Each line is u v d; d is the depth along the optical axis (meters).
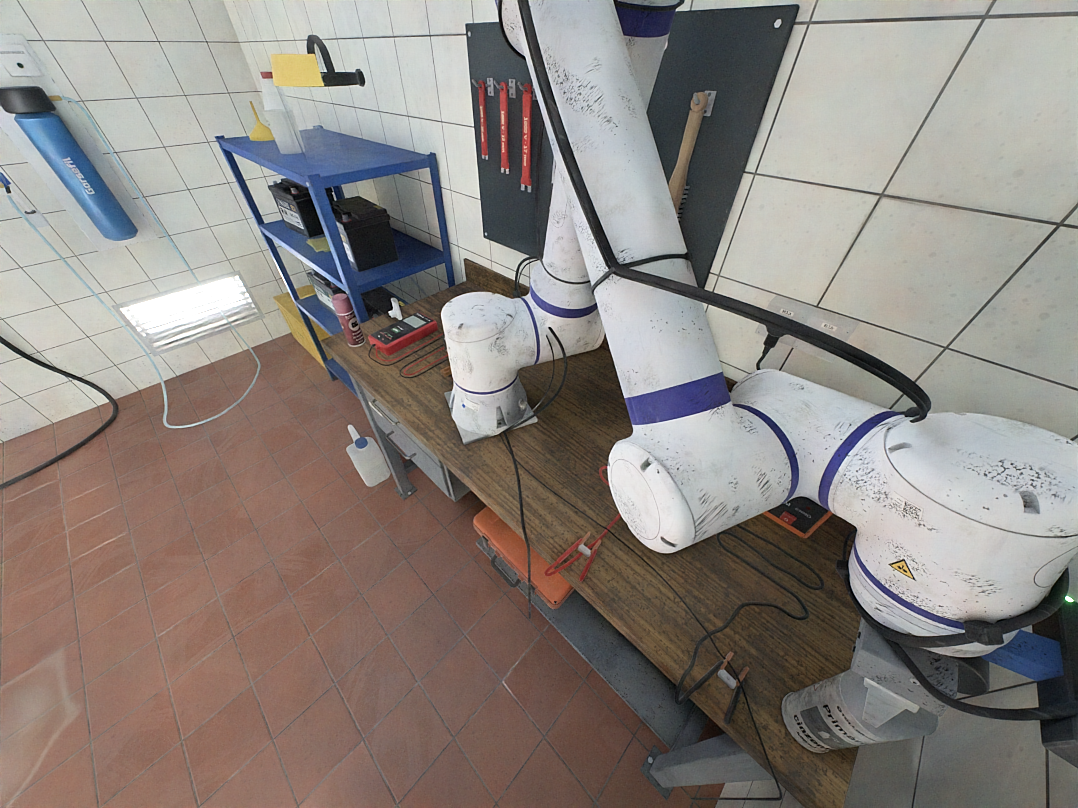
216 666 1.307
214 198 2.189
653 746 1.151
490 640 1.363
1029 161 0.492
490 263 1.398
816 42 0.571
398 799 1.074
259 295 2.585
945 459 0.245
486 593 1.481
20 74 1.554
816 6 0.554
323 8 1.352
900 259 0.623
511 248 1.256
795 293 0.753
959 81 0.500
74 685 1.268
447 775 1.110
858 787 0.631
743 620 0.621
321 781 1.101
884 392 0.730
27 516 1.728
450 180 1.326
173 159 2.003
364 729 1.185
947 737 0.538
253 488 1.836
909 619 0.289
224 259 2.356
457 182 1.305
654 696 1.111
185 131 1.985
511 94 0.965
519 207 1.141
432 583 1.509
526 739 1.168
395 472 1.679
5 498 1.797
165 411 2.199
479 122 1.088
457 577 1.526
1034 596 0.242
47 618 1.418
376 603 1.455
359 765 1.126
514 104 0.977
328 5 1.324
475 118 1.091
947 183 0.549
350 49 1.358
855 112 0.578
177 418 2.186
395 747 1.155
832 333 0.708
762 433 0.308
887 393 0.727
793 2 0.567
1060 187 0.486
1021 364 0.585
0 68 1.537
